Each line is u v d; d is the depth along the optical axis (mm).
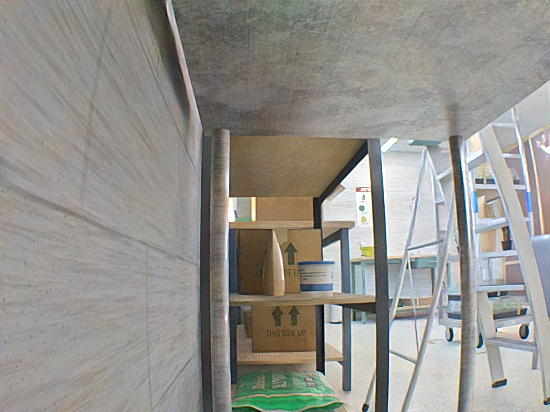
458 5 398
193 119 894
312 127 793
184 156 768
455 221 1753
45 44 195
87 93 270
